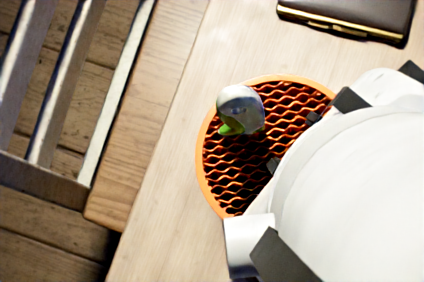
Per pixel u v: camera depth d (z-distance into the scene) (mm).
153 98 1074
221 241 744
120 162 1062
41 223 1517
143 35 1121
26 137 1554
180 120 765
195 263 742
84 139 1538
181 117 765
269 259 202
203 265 742
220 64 772
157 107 1072
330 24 763
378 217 147
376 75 328
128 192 1055
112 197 1055
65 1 1585
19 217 1521
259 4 779
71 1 1584
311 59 767
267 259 205
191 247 745
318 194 196
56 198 978
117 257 747
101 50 1565
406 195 145
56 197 977
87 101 1549
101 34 1570
